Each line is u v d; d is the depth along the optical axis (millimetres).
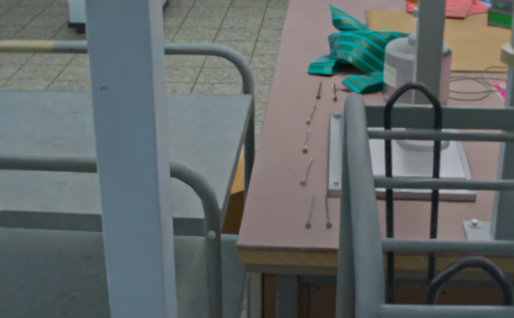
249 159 1860
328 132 1540
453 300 1304
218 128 1637
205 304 1685
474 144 1490
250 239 1202
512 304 656
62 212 1340
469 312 649
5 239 1911
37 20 5686
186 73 4693
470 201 1299
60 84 4555
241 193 2158
